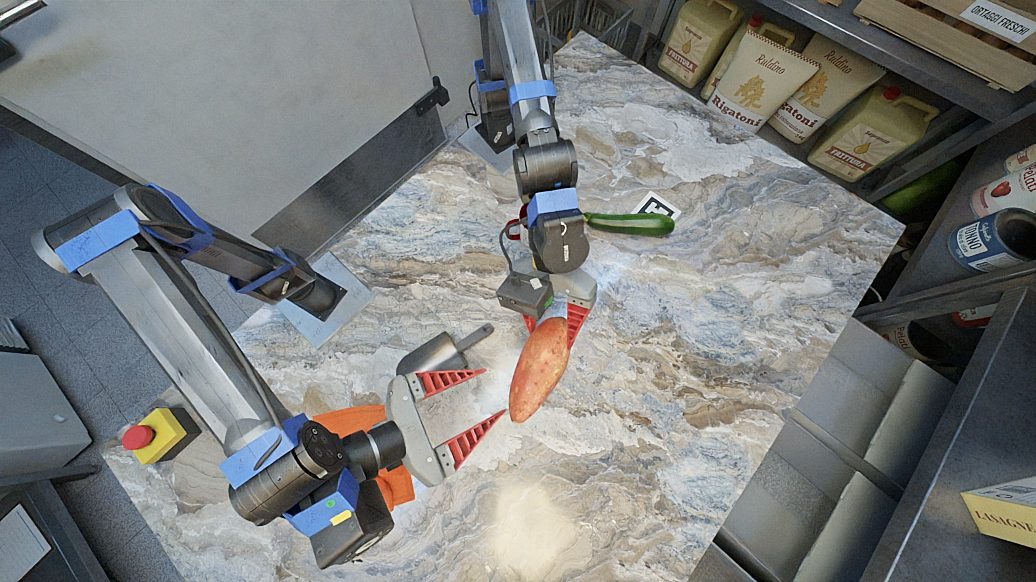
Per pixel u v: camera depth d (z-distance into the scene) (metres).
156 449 0.591
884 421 0.860
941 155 1.119
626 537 0.591
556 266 0.409
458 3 1.426
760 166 0.820
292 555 0.588
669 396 0.662
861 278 0.731
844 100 1.364
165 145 0.935
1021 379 0.598
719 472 0.621
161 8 0.771
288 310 0.709
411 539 0.593
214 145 1.023
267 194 1.250
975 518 0.532
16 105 0.756
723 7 1.486
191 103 0.919
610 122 0.864
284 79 1.050
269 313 0.720
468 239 0.768
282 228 1.393
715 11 1.479
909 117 1.296
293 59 1.033
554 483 0.618
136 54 0.787
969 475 0.554
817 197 0.793
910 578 0.512
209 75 0.910
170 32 0.805
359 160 1.464
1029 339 0.620
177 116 0.915
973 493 0.535
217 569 0.582
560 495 0.612
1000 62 0.948
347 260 0.755
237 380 0.301
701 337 0.696
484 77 0.662
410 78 1.391
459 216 0.786
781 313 0.710
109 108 0.810
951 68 1.014
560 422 0.649
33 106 0.724
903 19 1.011
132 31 0.761
